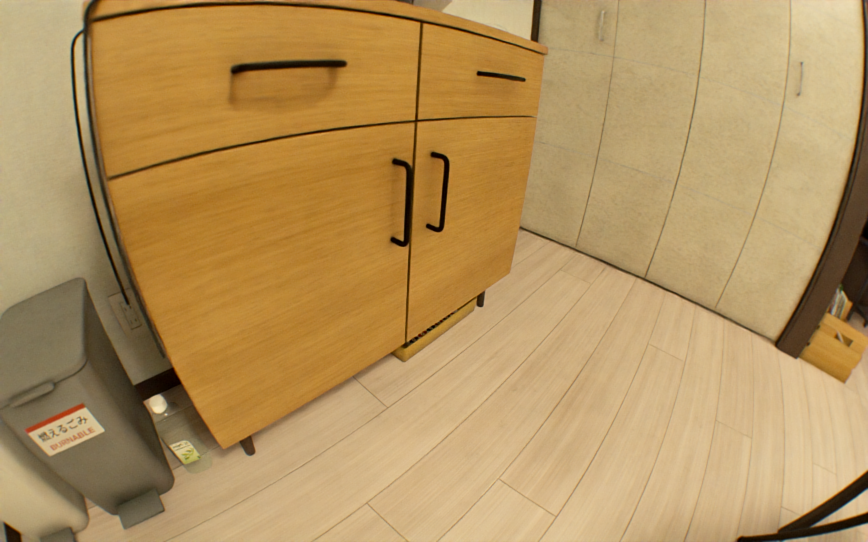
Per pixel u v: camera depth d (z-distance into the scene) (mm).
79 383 312
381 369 872
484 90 638
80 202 450
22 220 357
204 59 284
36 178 361
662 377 838
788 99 659
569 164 1405
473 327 1038
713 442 613
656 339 989
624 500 532
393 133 520
